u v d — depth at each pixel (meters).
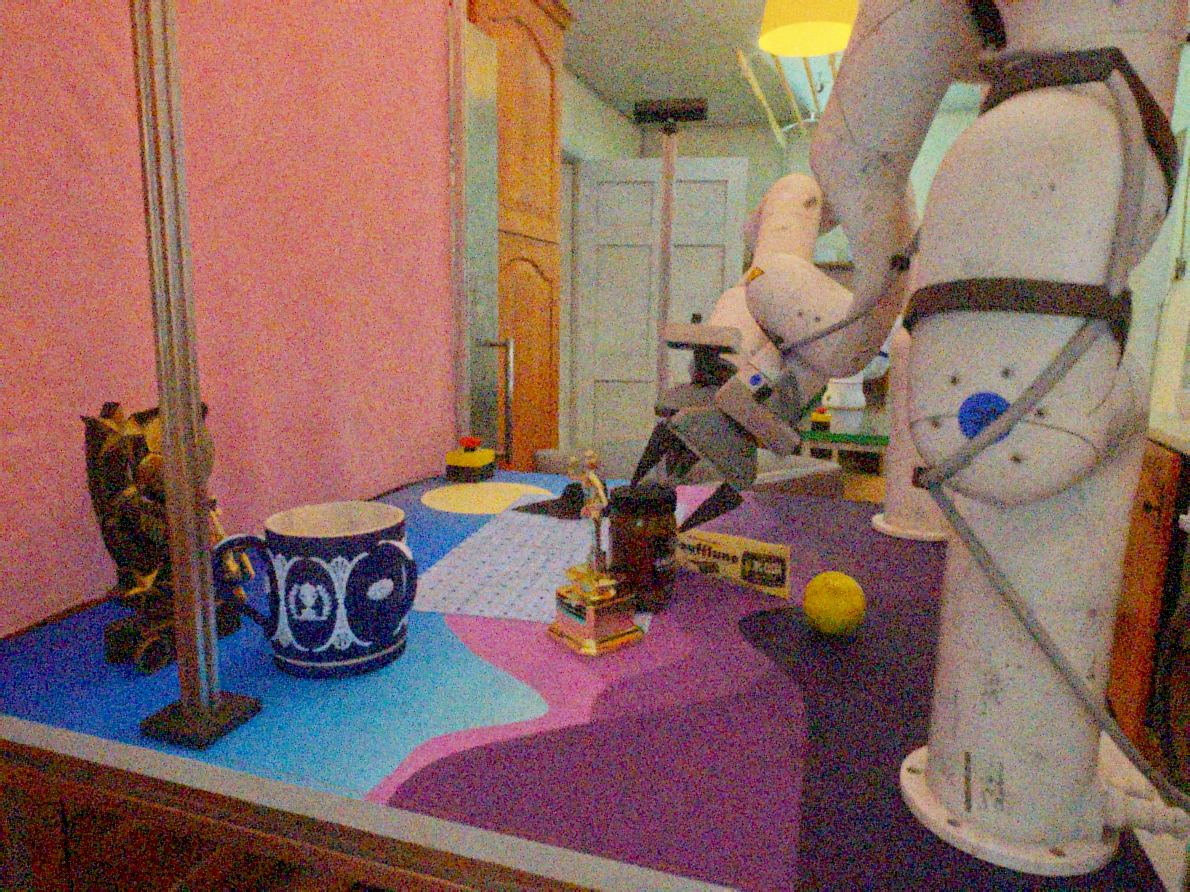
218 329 0.970
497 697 0.637
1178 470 1.727
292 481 1.130
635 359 4.453
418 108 1.357
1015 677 0.445
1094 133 0.341
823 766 0.547
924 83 0.565
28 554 0.761
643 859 0.450
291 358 1.109
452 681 0.663
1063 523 0.437
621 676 0.678
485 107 1.935
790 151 5.128
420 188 1.380
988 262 0.366
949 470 0.384
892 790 0.520
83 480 0.812
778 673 0.689
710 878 0.436
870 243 0.629
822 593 0.746
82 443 0.808
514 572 0.940
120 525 0.653
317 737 0.573
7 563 0.739
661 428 0.822
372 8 1.227
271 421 1.074
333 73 1.138
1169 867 0.455
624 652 0.726
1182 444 1.718
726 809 0.497
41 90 0.743
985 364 0.371
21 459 0.749
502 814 0.488
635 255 4.375
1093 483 0.438
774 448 0.744
